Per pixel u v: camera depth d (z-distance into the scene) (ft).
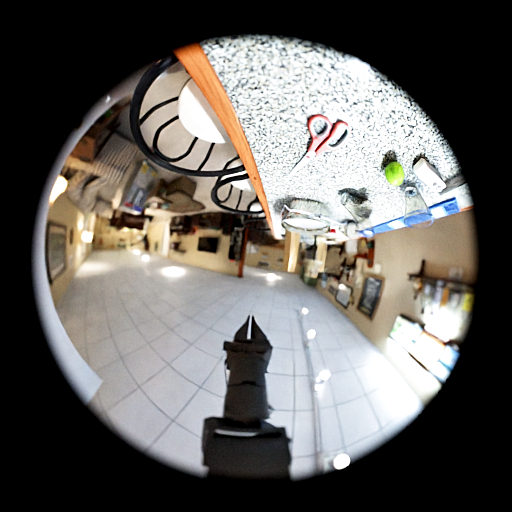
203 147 2.541
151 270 7.661
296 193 1.056
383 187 0.331
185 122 0.387
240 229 11.553
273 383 1.442
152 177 3.058
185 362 1.562
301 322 4.435
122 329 1.144
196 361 1.743
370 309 2.716
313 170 0.613
